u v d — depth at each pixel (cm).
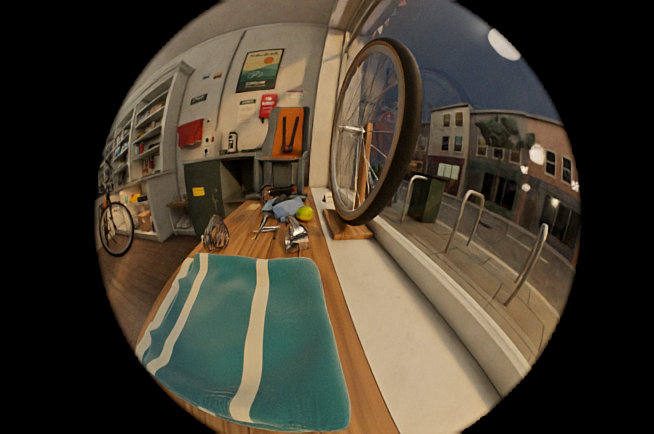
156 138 66.4
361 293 26.3
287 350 12.9
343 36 69.7
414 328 18.1
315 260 34.9
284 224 52.0
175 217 102.9
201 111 88.8
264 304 18.9
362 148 49.0
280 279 24.1
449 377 7.6
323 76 90.9
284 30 66.7
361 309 22.6
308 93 120.8
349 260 36.4
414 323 19.1
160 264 58.0
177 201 99.5
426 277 25.4
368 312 22.0
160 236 79.3
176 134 83.9
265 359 10.8
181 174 108.7
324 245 41.8
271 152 95.6
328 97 101.2
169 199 96.4
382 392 8.5
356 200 56.1
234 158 92.0
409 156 19.7
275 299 20.7
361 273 32.0
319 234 47.8
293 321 17.3
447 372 8.6
